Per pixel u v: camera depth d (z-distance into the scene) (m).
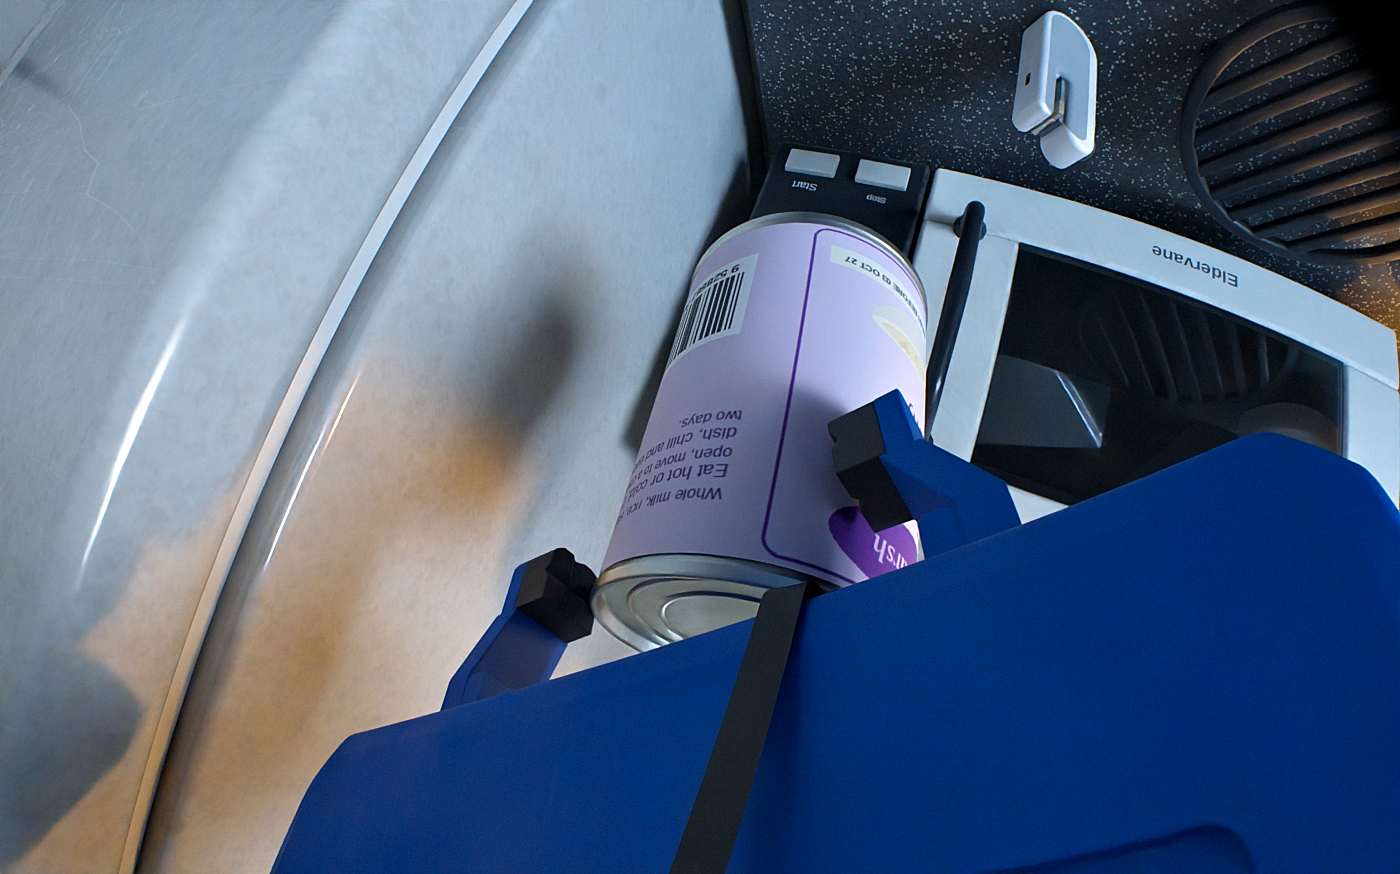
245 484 0.174
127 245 0.149
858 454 0.103
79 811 0.144
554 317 0.289
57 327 0.154
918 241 0.343
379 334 0.198
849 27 0.292
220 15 0.177
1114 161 0.282
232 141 0.142
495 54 0.206
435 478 0.252
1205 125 0.223
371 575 0.235
